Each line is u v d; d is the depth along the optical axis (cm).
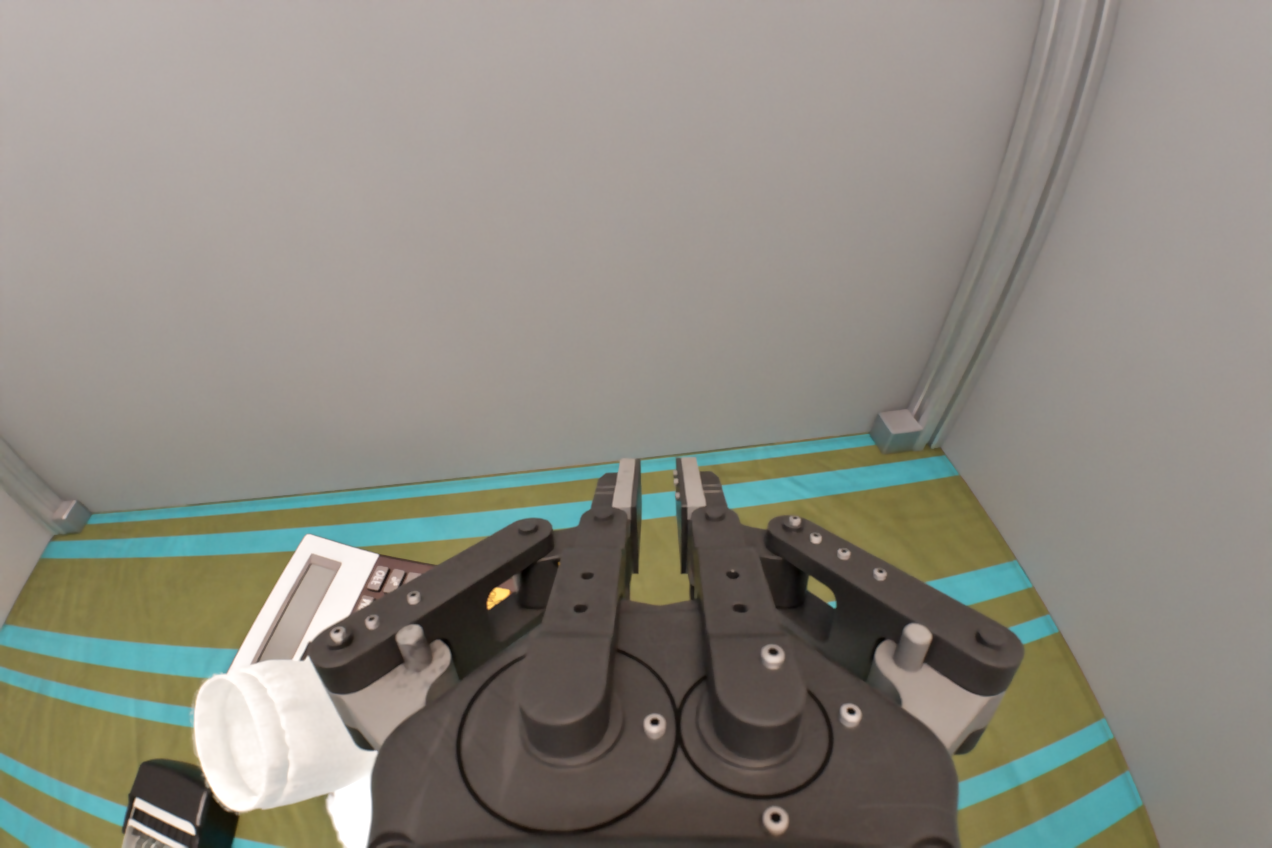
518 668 6.9
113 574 30.3
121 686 23.4
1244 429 12.4
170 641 26.4
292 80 16.5
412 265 24.1
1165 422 16.7
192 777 17.8
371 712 6.6
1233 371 12.7
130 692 23.2
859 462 35.8
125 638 26.1
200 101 15.9
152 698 23.1
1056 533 24.5
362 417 31.4
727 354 30.9
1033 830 16.6
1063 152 19.0
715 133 20.9
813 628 9.8
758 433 36.8
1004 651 6.2
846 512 32.5
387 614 7.9
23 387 23.9
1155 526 17.5
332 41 15.7
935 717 6.1
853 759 5.1
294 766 12.7
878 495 33.4
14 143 13.1
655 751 5.5
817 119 20.6
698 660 7.0
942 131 21.0
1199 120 11.4
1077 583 22.8
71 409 26.5
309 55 15.9
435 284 25.1
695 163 21.9
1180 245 14.4
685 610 8.2
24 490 28.9
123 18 11.8
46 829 14.6
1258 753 9.6
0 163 13.4
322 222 21.6
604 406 33.1
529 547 10.1
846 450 36.9
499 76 18.1
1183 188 13.4
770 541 10.3
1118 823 15.3
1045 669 22.6
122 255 19.9
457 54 17.2
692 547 10.5
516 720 6.0
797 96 19.8
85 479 32.1
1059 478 24.2
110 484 33.0
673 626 7.7
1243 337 12.0
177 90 15.2
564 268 25.4
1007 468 28.8
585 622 7.1
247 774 13.0
